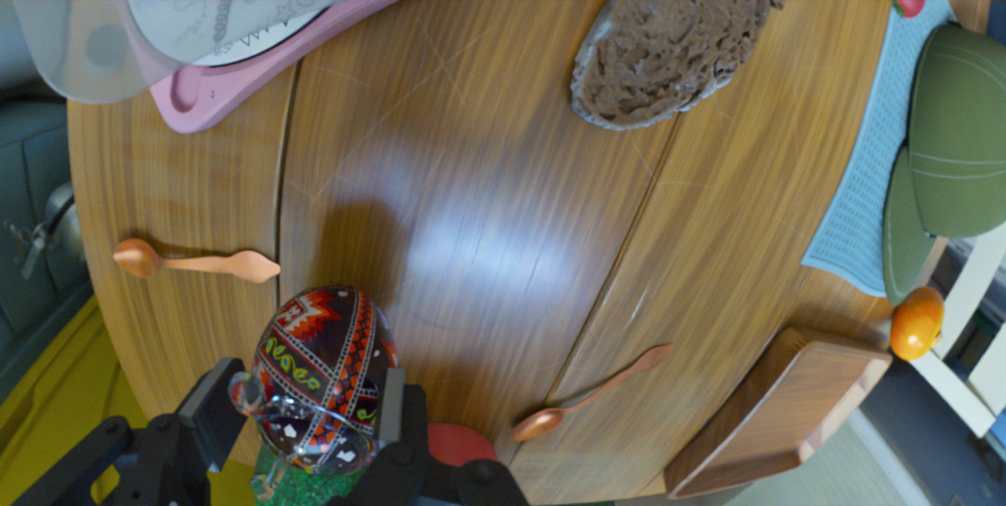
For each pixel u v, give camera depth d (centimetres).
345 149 14.1
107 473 25.5
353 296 14.1
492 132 15.0
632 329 21.5
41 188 36.5
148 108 10.6
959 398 26.1
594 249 18.5
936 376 30.7
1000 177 11.5
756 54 14.6
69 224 36.3
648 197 17.6
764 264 21.2
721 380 26.3
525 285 18.8
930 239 20.6
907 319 26.4
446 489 7.6
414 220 16.2
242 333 17.3
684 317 21.9
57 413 24.5
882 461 100.5
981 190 13.0
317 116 13.2
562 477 29.0
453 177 15.6
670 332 22.3
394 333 18.9
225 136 12.5
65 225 35.7
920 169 17.3
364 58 12.5
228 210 14.1
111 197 11.7
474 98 14.2
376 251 16.6
